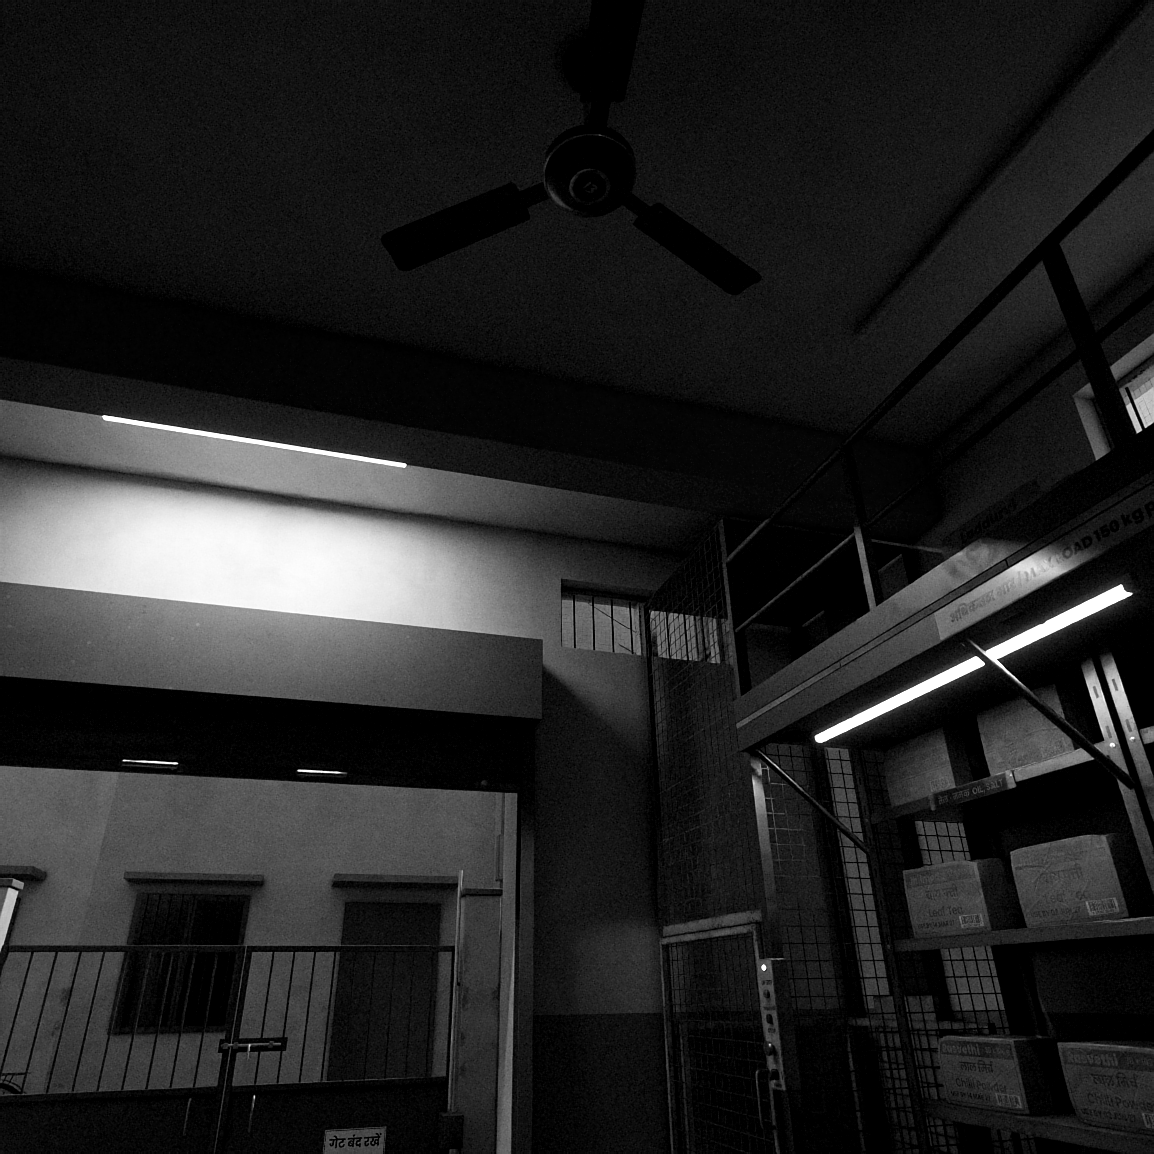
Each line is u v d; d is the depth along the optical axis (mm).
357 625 3330
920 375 2120
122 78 2015
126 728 3023
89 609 3044
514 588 3856
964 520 3194
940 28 1935
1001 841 2832
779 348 2895
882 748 2894
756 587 3781
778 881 3602
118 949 4638
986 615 1782
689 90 2060
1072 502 1602
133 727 3032
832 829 3721
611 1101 3021
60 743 2935
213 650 3114
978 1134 2772
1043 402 2893
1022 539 1710
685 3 1878
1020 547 1712
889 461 3369
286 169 2243
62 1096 4286
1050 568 1635
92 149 2182
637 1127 3009
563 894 3300
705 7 1887
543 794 3458
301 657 3203
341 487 3652
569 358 2927
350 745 3237
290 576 3549
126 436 3300
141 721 3044
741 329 2809
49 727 2945
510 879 3351
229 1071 4543
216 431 2740
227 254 2497
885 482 3305
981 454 3151
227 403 2611
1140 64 2017
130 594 3311
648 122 2135
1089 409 2773
